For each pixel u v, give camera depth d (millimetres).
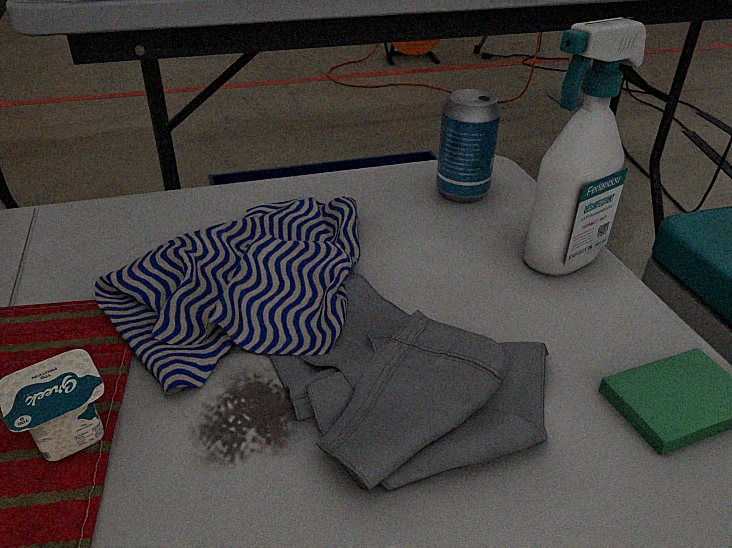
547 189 601
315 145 2271
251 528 416
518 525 421
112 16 919
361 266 659
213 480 446
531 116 2516
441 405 467
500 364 500
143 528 415
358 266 659
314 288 597
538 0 1081
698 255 846
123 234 703
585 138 572
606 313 602
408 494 439
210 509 427
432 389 479
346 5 999
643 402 486
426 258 673
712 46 3319
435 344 520
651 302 616
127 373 526
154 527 416
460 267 660
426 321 548
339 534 414
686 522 424
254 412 496
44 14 894
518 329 581
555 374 535
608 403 509
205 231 649
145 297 582
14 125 2381
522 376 520
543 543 410
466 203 769
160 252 601
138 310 584
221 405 502
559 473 454
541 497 438
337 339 558
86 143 2261
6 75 2826
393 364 504
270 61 3031
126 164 2131
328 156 2200
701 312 854
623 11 1173
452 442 451
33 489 433
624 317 597
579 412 501
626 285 638
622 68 1568
